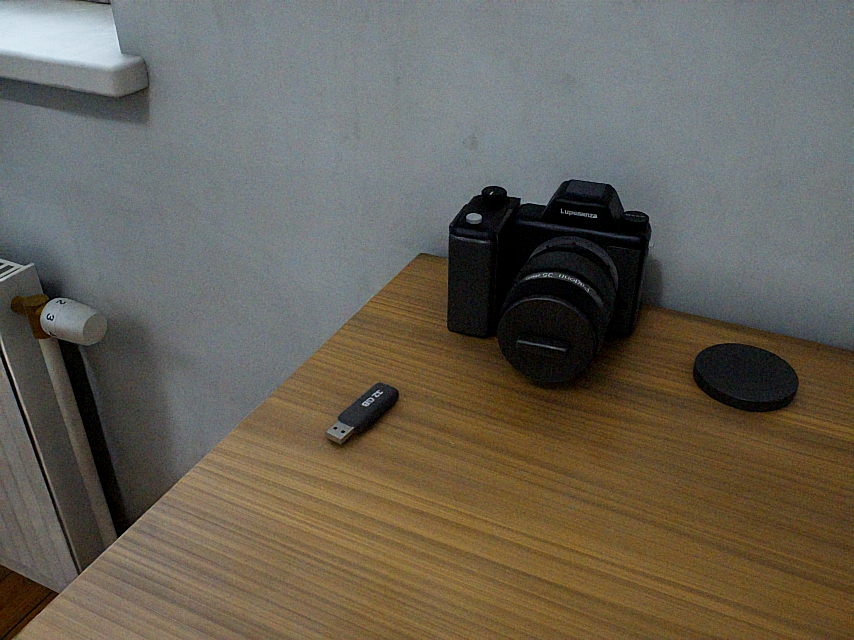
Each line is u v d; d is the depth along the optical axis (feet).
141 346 3.146
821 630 1.209
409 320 1.948
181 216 2.682
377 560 1.320
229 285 2.746
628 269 1.773
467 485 1.469
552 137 1.964
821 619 1.226
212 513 1.408
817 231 1.797
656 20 1.728
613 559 1.324
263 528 1.379
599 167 1.949
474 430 1.600
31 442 3.280
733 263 1.919
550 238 1.802
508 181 2.077
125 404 3.403
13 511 3.653
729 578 1.291
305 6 2.087
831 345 1.912
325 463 1.517
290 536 1.363
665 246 1.975
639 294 1.821
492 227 1.755
